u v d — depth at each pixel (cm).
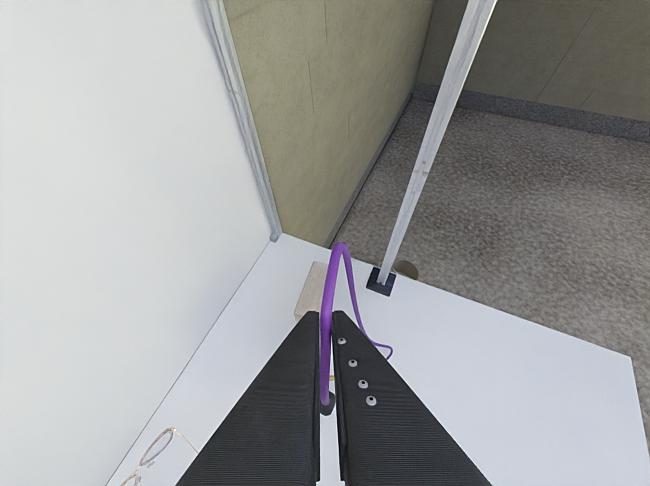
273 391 7.4
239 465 5.6
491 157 203.8
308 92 74.3
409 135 223.3
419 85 247.8
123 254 34.0
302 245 71.4
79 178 26.9
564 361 53.1
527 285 143.3
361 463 5.7
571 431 46.8
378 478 5.4
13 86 20.8
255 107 55.6
